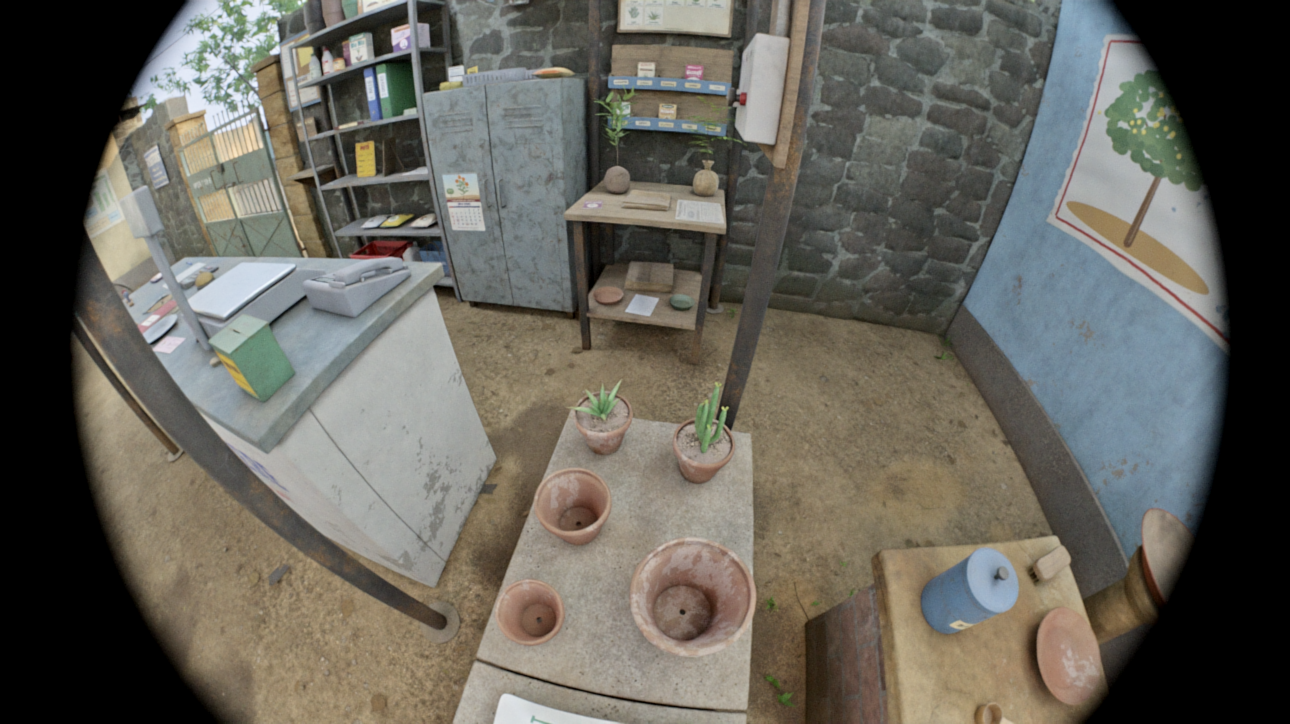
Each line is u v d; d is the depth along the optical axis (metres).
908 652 0.452
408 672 0.734
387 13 1.272
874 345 2.142
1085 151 0.968
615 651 0.546
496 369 1.827
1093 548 0.790
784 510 1.281
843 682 0.620
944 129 1.492
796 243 2.095
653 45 1.499
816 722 0.642
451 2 1.430
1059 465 1.105
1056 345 1.244
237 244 2.625
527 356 1.919
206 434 0.286
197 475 1.028
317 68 1.440
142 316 0.650
